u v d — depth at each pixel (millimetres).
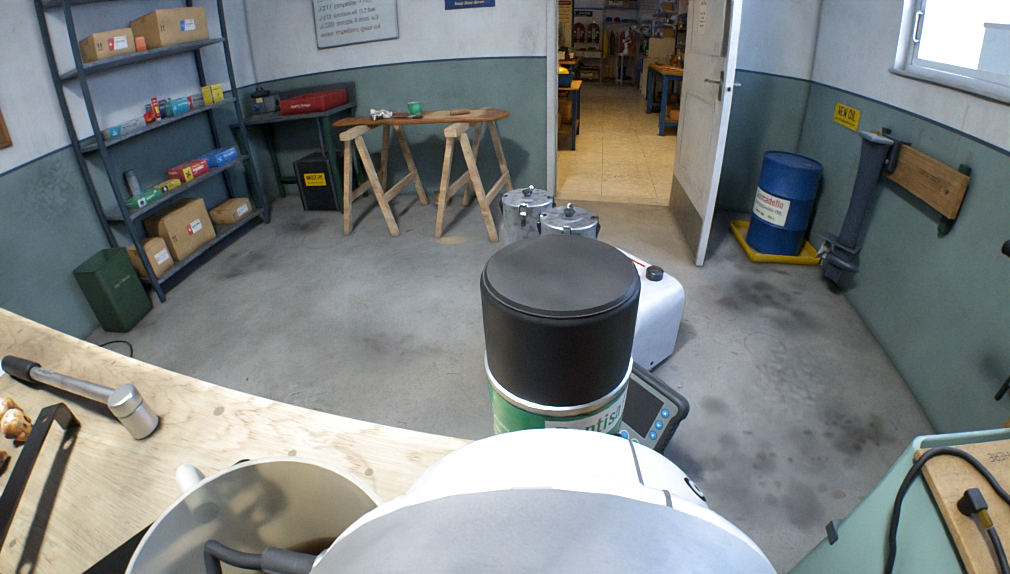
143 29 1673
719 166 2007
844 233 1796
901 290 1557
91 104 1372
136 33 1686
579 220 1119
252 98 2951
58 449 255
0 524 151
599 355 151
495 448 85
